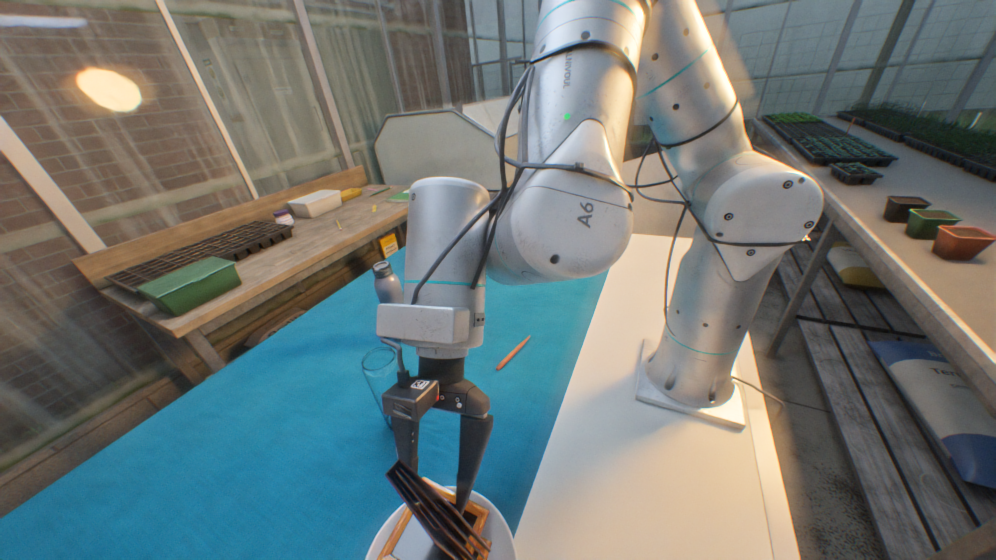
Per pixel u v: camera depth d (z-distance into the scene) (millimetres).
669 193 2167
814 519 1048
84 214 1816
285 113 4992
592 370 717
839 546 984
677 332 571
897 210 1010
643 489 504
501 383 713
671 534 451
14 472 1031
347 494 547
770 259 433
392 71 2106
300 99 5151
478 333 367
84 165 1785
